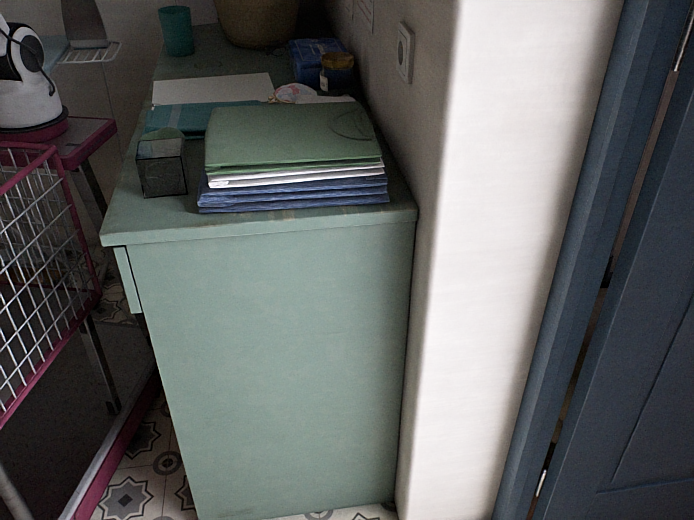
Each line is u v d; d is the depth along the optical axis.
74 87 2.136
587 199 0.915
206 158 0.969
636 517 1.434
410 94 1.016
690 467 1.340
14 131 1.284
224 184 0.976
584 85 0.845
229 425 1.285
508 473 1.353
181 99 1.433
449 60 0.801
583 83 0.843
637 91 0.804
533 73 0.822
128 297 1.049
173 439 1.714
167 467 1.638
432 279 1.015
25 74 1.253
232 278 1.059
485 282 1.035
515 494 1.356
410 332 1.183
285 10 1.696
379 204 1.030
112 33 2.051
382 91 1.244
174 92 1.472
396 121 1.140
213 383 1.204
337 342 1.189
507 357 1.158
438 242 0.969
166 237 0.975
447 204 0.928
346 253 1.065
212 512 1.461
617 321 1.015
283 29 1.740
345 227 1.032
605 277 1.684
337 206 1.025
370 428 1.364
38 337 1.310
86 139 1.339
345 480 1.468
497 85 0.825
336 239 1.044
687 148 0.828
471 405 1.228
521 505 1.413
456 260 0.996
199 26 1.975
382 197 1.029
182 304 1.075
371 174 1.012
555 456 1.279
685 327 1.054
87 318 1.400
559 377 1.155
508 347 1.142
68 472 1.451
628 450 1.260
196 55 1.719
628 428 1.221
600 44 0.813
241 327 1.128
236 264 1.042
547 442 1.277
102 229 0.966
